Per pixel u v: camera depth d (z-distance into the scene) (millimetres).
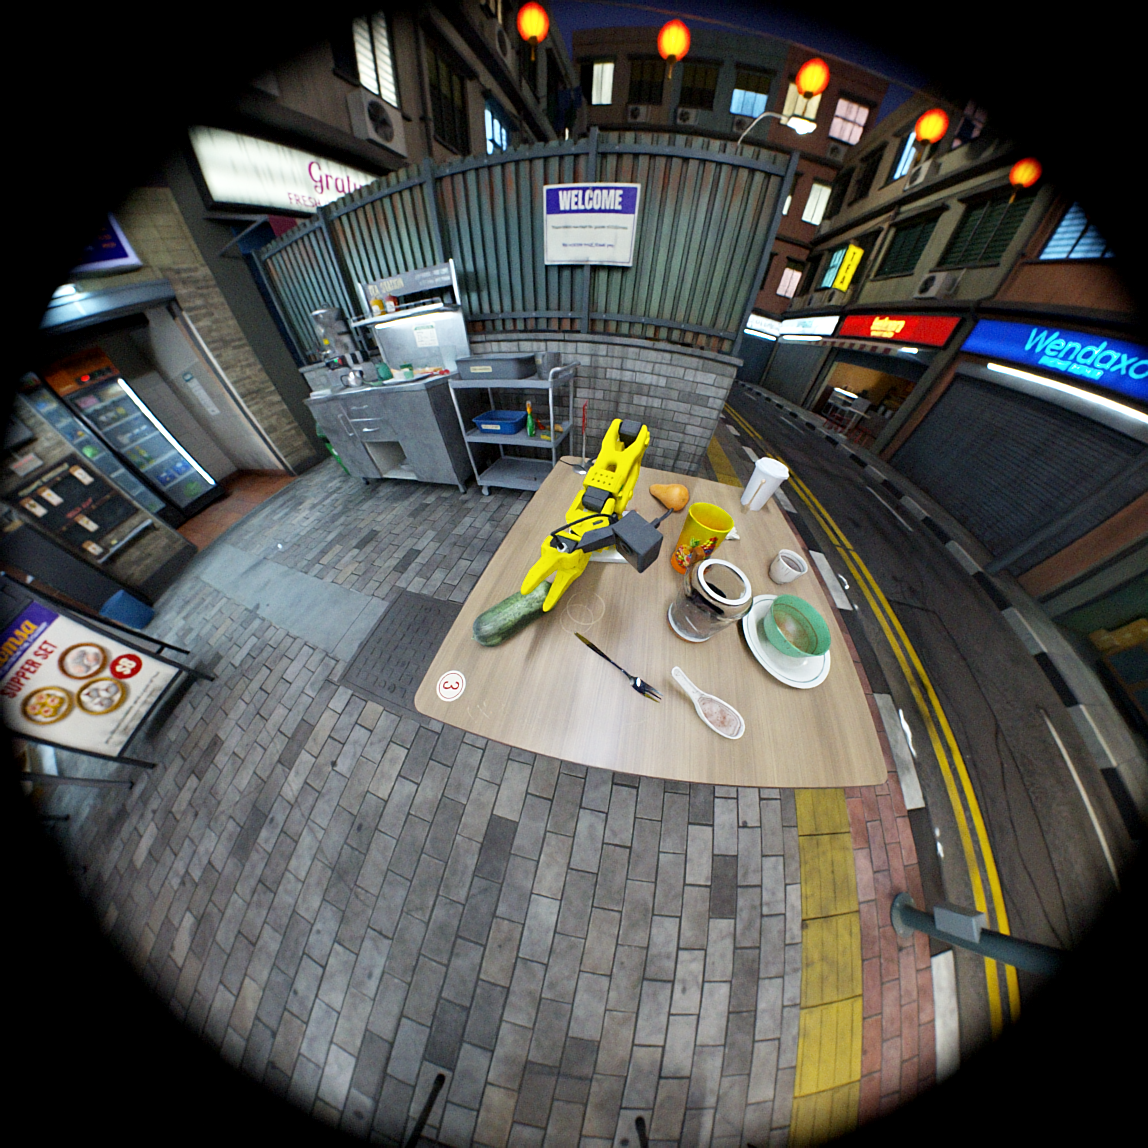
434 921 437
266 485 1988
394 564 1338
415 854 552
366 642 1011
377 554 1381
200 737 555
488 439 1410
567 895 535
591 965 406
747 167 513
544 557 250
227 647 843
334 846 503
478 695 289
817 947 382
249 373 1285
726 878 564
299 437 1984
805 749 259
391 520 1611
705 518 411
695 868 590
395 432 1367
